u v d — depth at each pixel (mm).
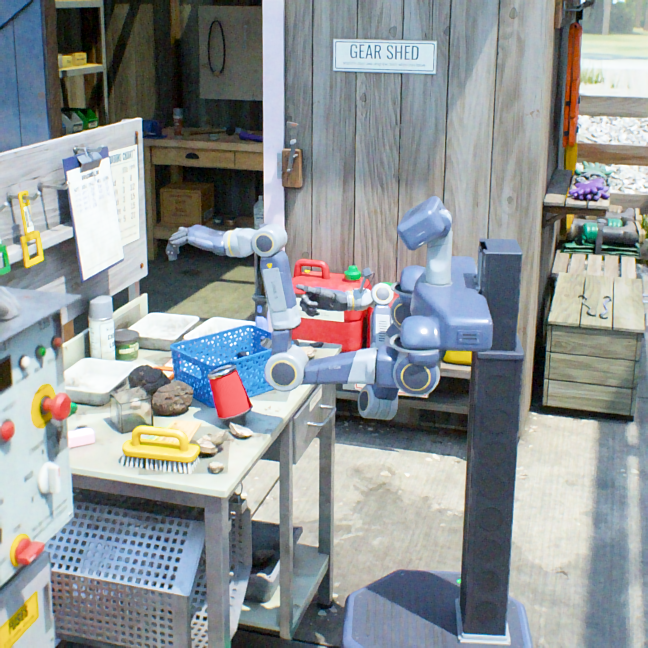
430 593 2741
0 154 2252
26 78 4415
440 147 4015
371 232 4186
